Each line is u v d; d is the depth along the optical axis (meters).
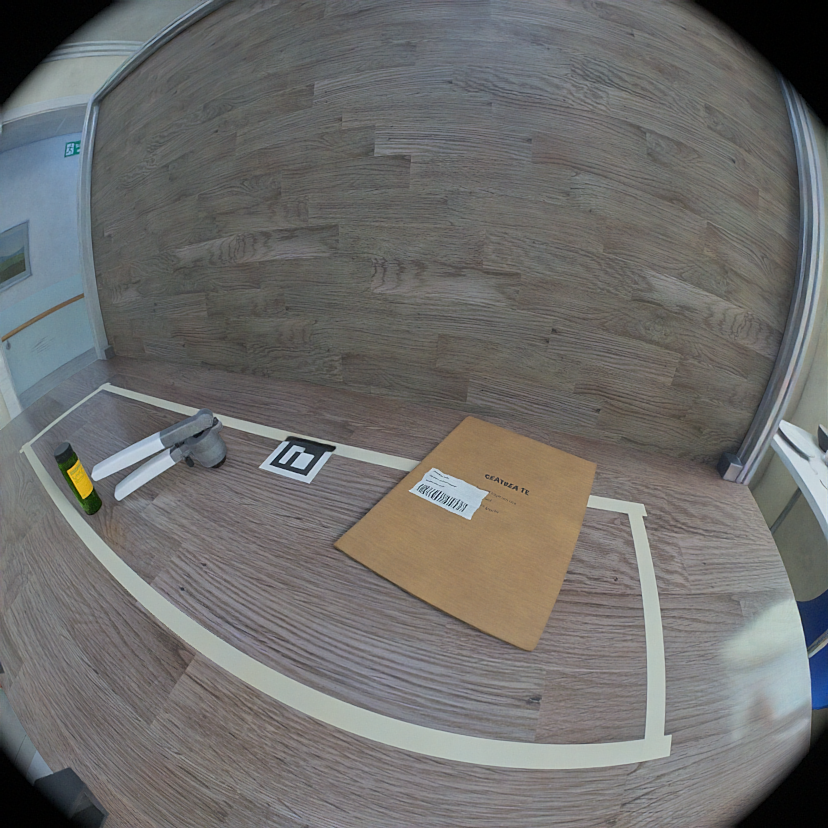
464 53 0.230
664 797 0.067
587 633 0.232
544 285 0.398
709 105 0.133
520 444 0.463
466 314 0.454
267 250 0.480
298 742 0.154
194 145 0.381
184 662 0.188
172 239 0.509
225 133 0.363
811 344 0.606
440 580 0.285
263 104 0.325
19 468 0.322
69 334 1.642
